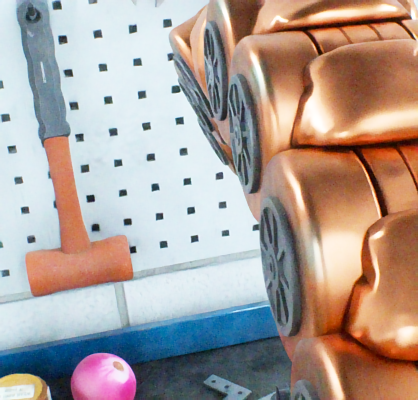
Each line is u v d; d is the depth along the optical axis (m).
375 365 0.294
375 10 0.390
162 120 1.063
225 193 1.116
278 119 0.353
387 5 0.392
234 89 0.389
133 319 1.192
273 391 1.094
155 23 1.015
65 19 0.995
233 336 1.179
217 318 1.163
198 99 0.594
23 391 1.062
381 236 0.303
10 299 1.152
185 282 1.183
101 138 1.058
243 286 1.201
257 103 0.361
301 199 0.314
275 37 0.375
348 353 0.299
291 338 0.345
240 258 1.188
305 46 0.368
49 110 0.973
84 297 1.165
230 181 1.111
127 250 1.042
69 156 1.002
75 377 1.059
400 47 0.354
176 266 1.176
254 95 0.365
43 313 1.164
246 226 1.140
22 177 1.084
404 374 0.291
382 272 0.299
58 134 0.984
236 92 0.389
